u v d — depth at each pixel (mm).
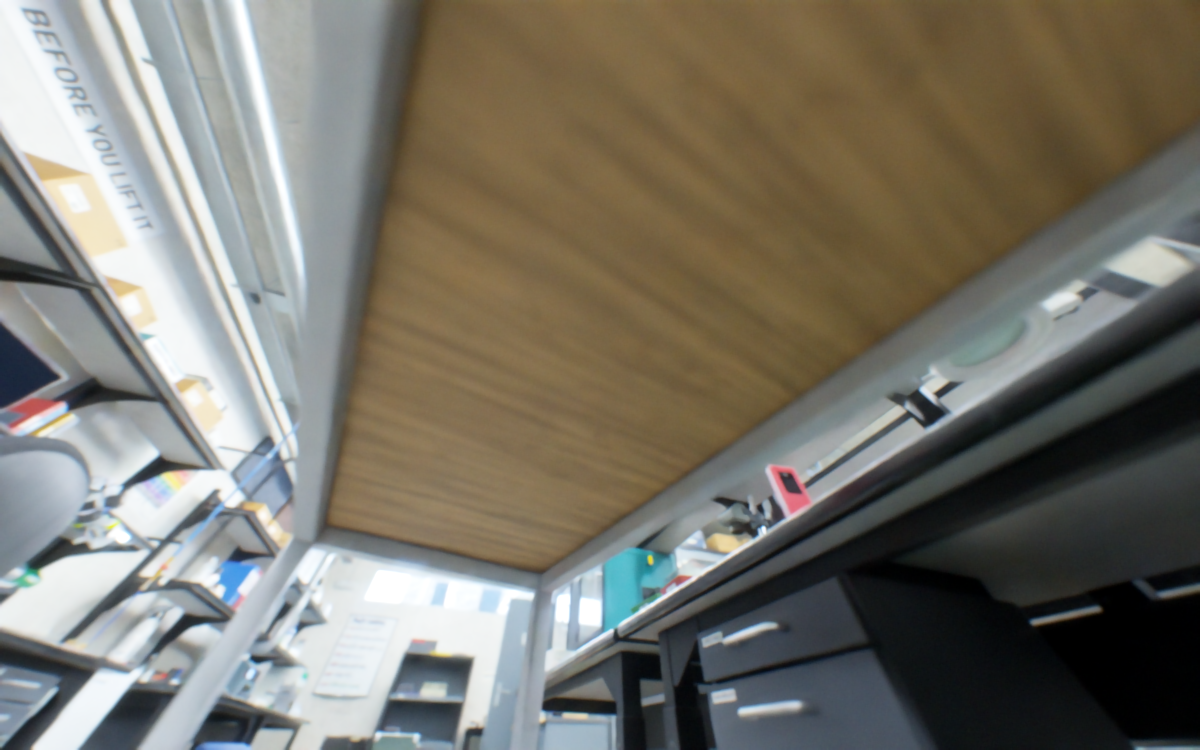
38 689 1270
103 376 1720
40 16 1338
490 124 196
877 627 430
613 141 201
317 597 4569
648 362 312
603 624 1446
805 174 210
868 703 396
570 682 1356
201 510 2625
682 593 707
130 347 1592
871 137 197
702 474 407
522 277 259
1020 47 172
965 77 180
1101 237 203
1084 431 317
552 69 180
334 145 178
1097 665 558
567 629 1860
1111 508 427
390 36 157
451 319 285
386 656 5204
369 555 549
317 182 190
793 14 165
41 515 636
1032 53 173
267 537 2994
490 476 444
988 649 465
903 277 254
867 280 256
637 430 377
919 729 358
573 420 368
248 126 1636
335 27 149
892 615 452
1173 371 279
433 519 529
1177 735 484
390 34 156
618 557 1685
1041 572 570
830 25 168
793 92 185
